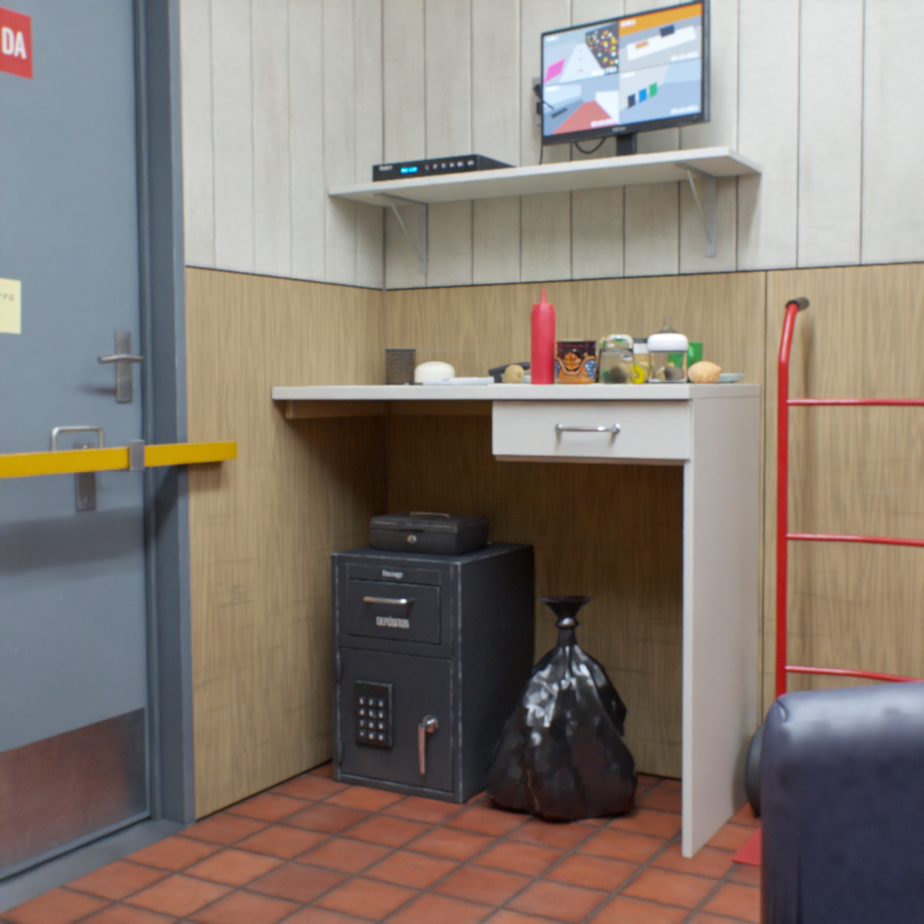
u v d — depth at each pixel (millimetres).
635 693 3085
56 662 2524
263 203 2920
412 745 2929
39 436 2472
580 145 3076
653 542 3040
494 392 2665
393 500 3403
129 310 2677
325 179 3134
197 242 2725
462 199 3232
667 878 2434
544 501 3178
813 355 2826
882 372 2755
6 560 2408
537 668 2790
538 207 3141
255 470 2918
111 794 2665
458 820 2767
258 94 2894
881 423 2762
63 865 2505
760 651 2925
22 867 2461
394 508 3402
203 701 2779
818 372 2823
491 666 2984
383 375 3386
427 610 2884
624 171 2826
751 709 2889
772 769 1268
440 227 3283
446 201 3270
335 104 3161
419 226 3307
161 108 2659
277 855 2566
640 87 2829
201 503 2757
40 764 2493
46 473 2310
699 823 2578
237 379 2853
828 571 2837
